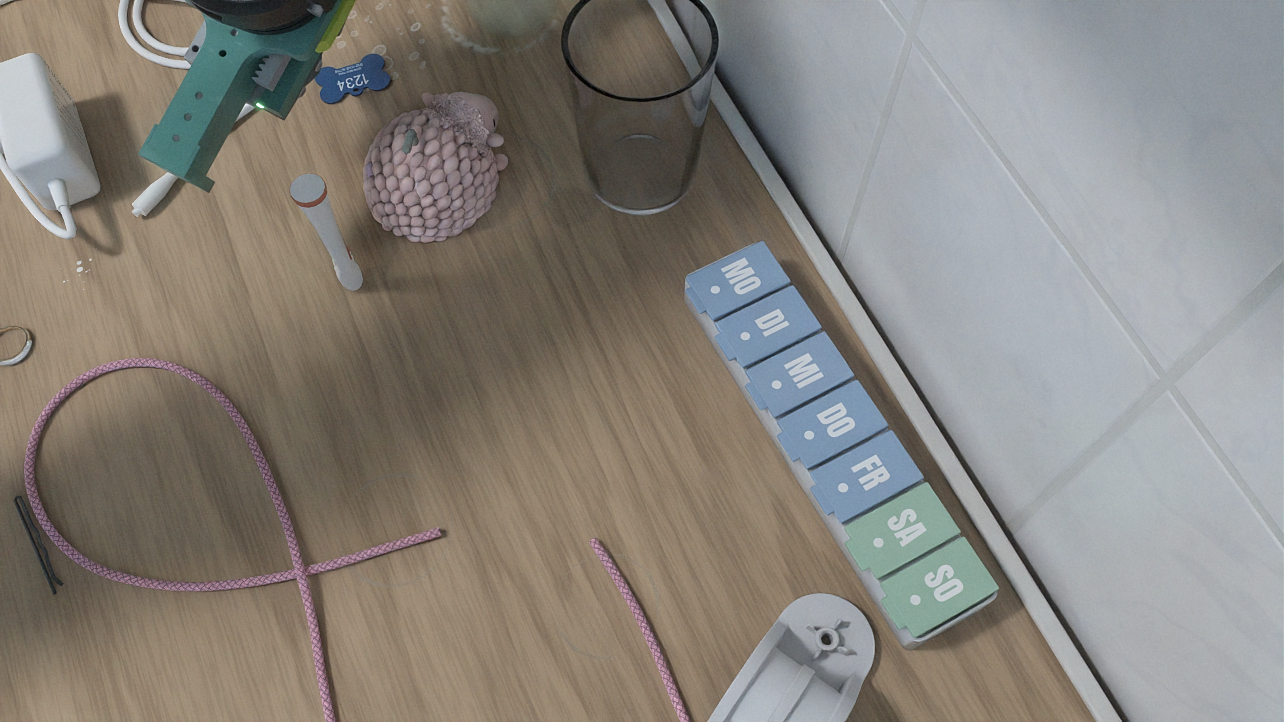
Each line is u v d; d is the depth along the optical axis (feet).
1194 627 1.251
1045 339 1.305
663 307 1.745
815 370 1.609
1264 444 1.020
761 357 1.619
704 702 1.490
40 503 1.605
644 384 1.689
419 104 1.915
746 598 1.550
